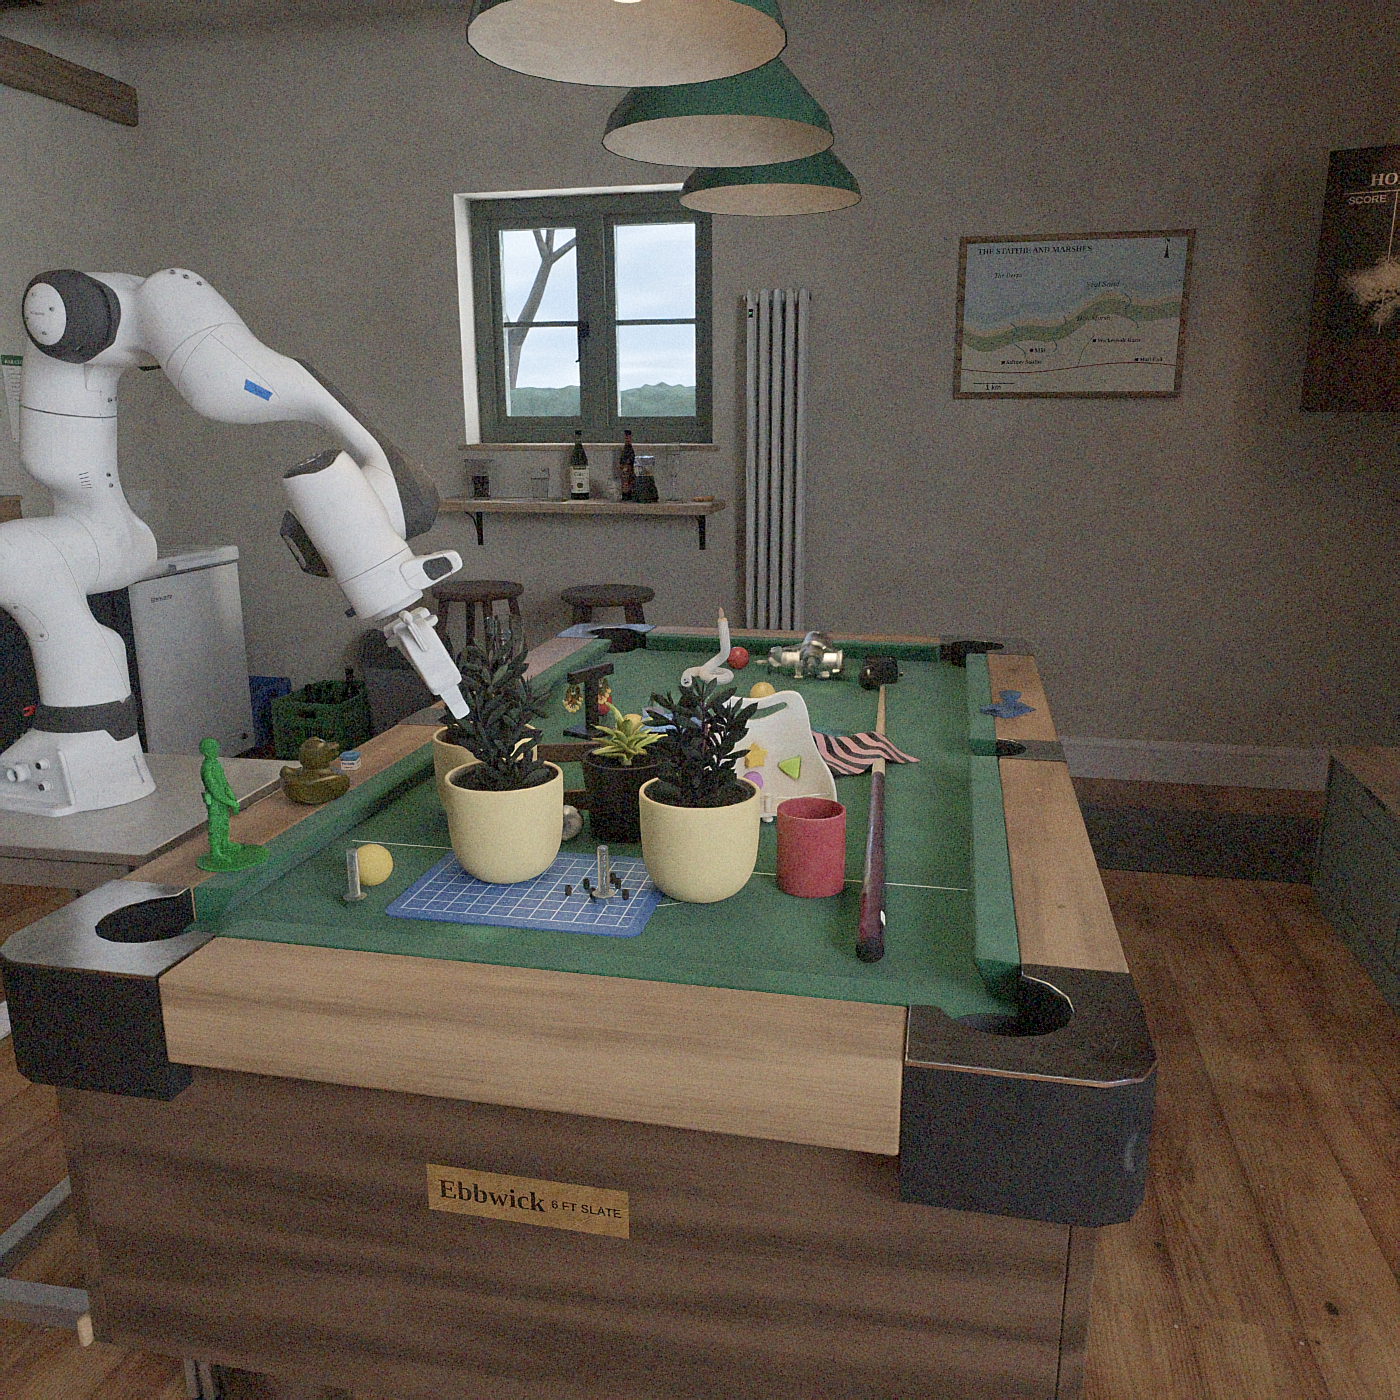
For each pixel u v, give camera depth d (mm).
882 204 4052
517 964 1099
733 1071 966
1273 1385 1631
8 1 3598
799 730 1601
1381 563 3981
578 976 1074
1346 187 3572
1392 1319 1749
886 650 2612
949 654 2624
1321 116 3711
